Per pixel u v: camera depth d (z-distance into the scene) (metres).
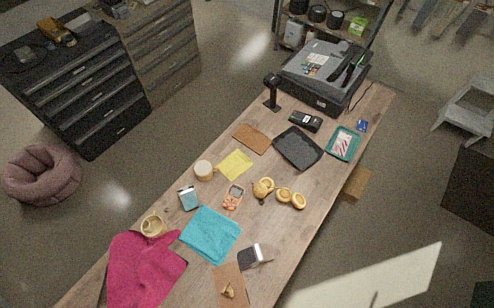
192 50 2.552
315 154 1.275
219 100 2.669
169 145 2.364
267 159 1.256
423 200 2.152
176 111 2.576
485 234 2.017
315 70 1.345
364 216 2.065
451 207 2.120
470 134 2.531
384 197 2.156
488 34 2.036
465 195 2.180
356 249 1.930
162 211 1.106
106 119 2.110
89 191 2.110
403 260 1.899
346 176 1.219
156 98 2.493
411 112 2.659
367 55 1.374
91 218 1.995
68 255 1.852
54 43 1.663
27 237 1.909
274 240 1.056
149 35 1.999
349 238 1.971
